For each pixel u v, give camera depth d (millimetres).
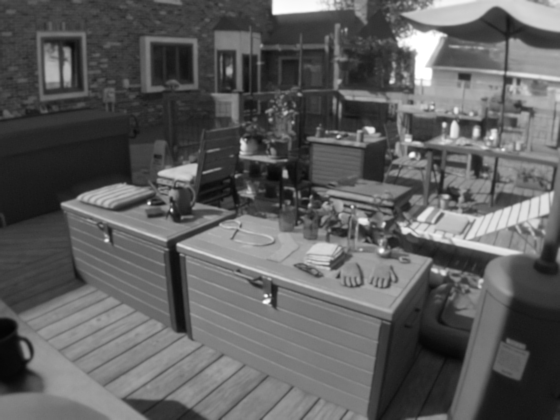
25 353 713
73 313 2477
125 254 2421
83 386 646
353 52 14424
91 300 2639
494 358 1375
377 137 5370
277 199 4164
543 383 1279
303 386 1874
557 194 1277
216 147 3073
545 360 1252
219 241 2123
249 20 13940
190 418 1715
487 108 5833
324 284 1699
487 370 1407
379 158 5340
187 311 2215
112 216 2471
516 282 1319
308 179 5678
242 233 2231
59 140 4234
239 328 2012
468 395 1509
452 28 4703
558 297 1216
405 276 1762
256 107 14396
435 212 3273
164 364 2064
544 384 1280
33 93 8450
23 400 567
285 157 3427
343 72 9445
